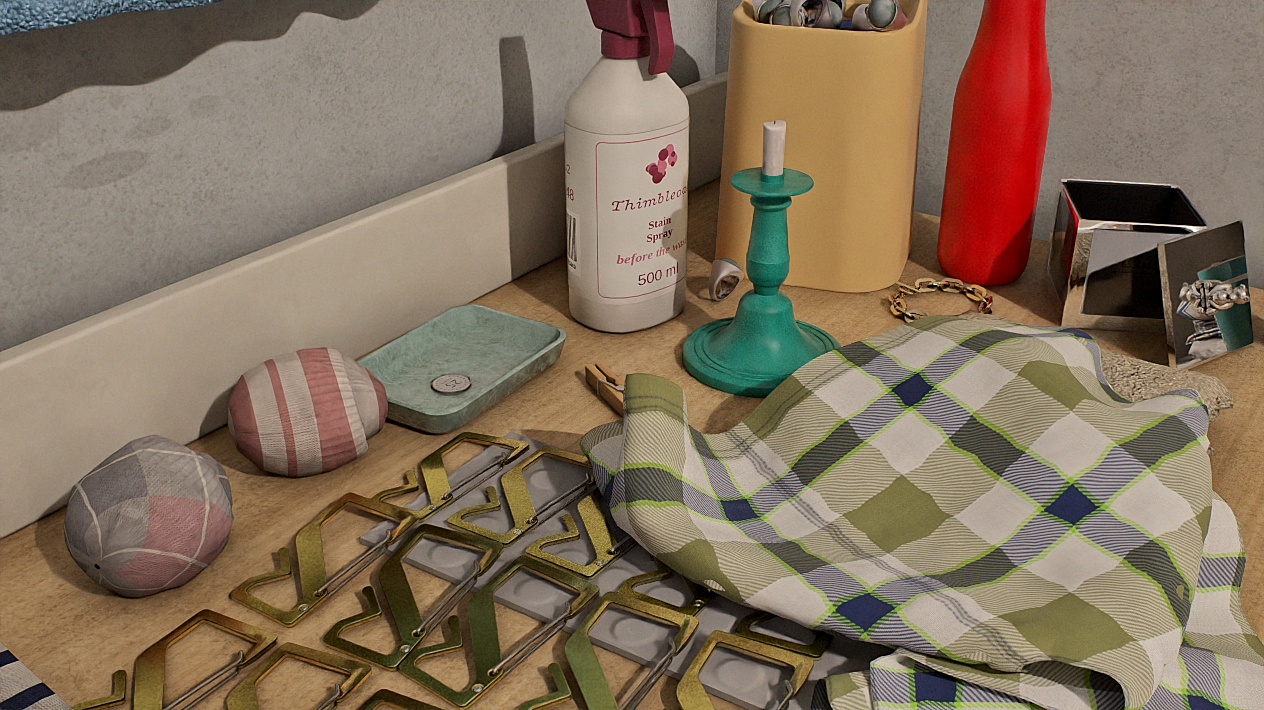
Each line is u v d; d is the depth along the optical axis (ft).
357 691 1.666
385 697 1.640
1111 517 1.707
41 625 1.783
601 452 2.070
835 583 1.703
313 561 1.893
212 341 2.225
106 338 2.038
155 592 1.817
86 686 1.668
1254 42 2.767
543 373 2.500
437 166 2.776
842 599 1.674
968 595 1.638
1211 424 2.314
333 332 2.472
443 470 2.136
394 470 2.170
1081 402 1.845
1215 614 1.794
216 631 1.776
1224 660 1.626
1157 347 2.608
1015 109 2.685
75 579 1.883
